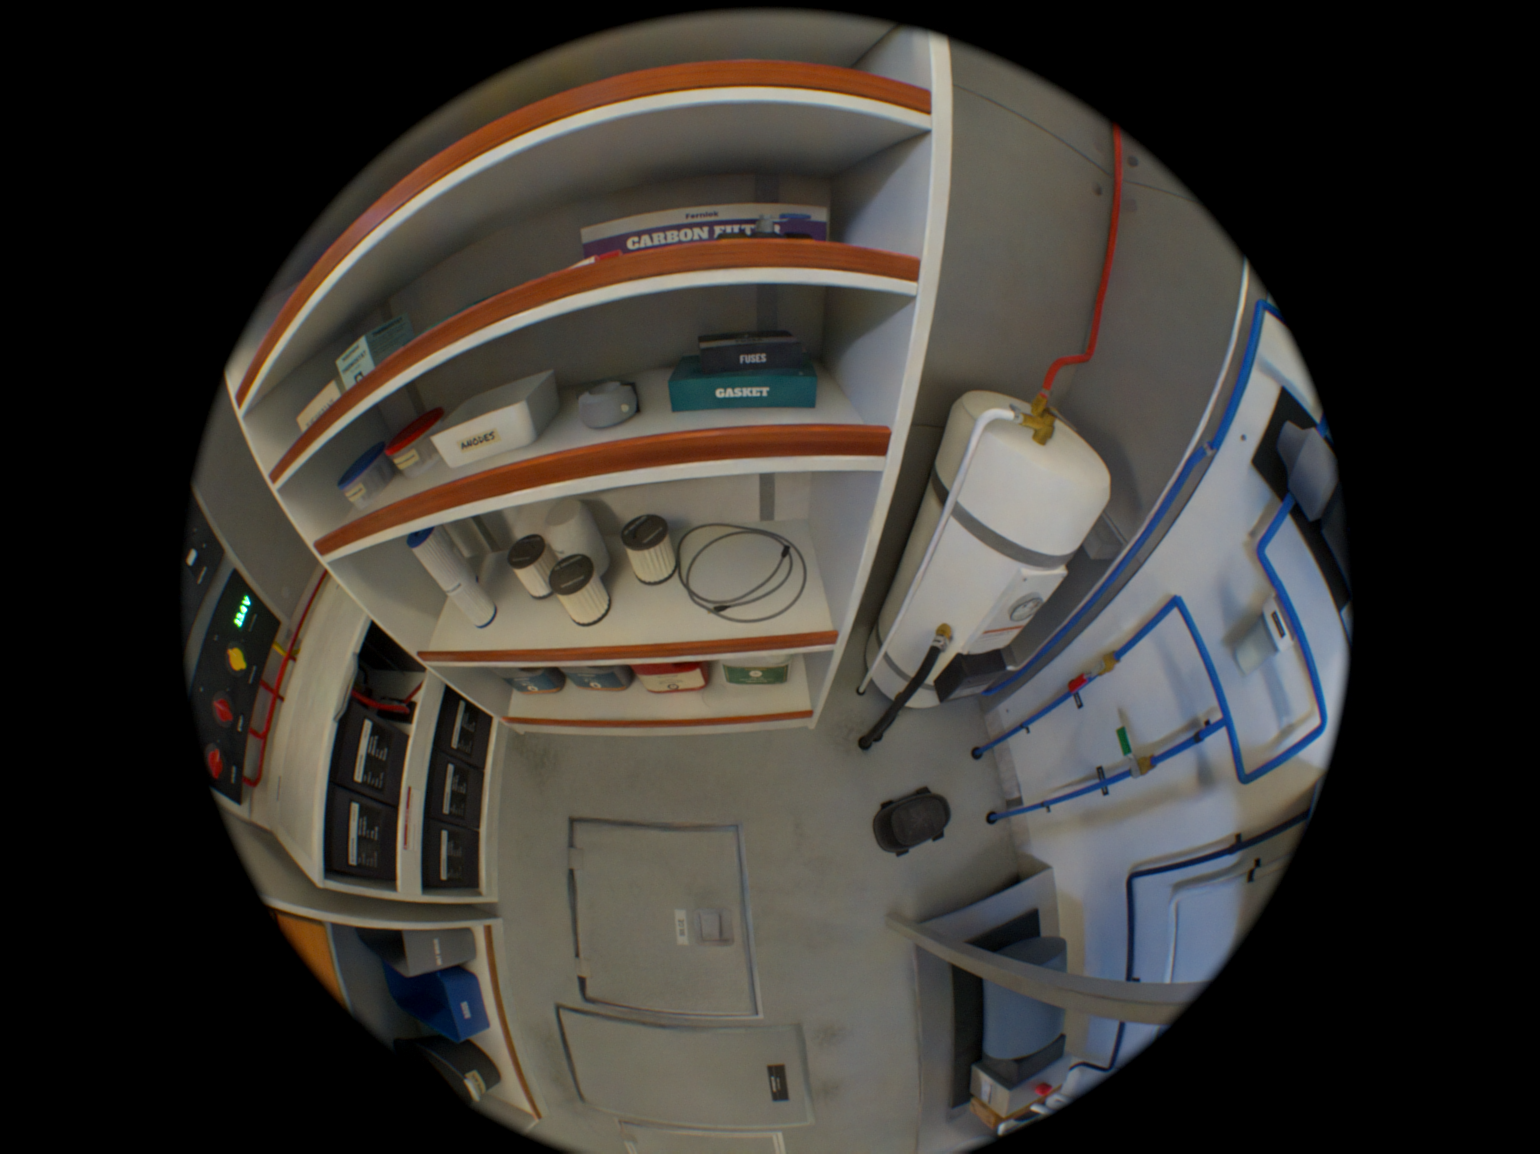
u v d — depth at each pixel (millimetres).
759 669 848
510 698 877
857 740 934
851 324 341
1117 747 432
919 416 578
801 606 636
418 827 437
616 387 365
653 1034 410
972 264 338
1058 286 326
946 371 502
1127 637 437
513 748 882
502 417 313
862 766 890
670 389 352
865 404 351
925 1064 249
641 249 261
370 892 214
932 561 587
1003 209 241
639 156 142
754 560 698
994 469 399
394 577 473
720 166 209
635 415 379
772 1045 409
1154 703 358
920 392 538
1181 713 292
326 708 296
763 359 347
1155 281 164
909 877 700
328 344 163
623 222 228
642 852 747
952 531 517
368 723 413
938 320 428
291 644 331
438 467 362
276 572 299
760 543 725
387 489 354
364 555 386
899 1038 390
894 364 264
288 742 221
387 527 284
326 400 176
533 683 836
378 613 424
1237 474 163
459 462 343
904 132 89
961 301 395
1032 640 736
